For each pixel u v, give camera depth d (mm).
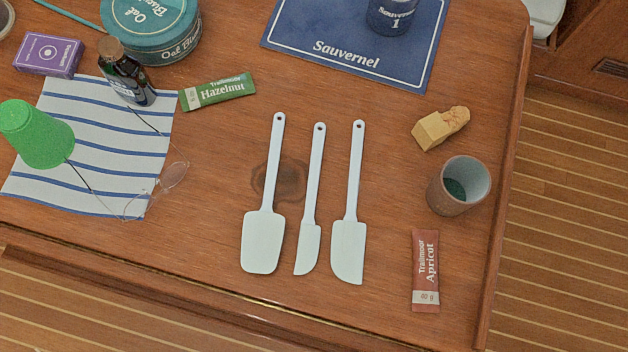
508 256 1466
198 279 691
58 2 827
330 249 714
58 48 777
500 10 871
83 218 710
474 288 707
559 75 1537
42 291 1361
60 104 765
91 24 809
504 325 1399
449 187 749
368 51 822
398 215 737
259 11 843
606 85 1517
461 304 699
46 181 724
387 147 772
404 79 808
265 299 687
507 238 1484
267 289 691
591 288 1447
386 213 737
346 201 740
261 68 806
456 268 715
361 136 768
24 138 657
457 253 723
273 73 804
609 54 1388
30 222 703
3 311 1338
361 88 804
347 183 749
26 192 717
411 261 715
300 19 836
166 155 748
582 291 1443
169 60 785
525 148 1586
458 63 830
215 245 707
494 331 1392
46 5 818
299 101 790
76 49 778
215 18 833
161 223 713
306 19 836
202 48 813
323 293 693
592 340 1398
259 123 774
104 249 697
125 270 715
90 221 709
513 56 841
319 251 713
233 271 697
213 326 1356
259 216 708
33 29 808
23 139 658
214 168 745
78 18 811
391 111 793
